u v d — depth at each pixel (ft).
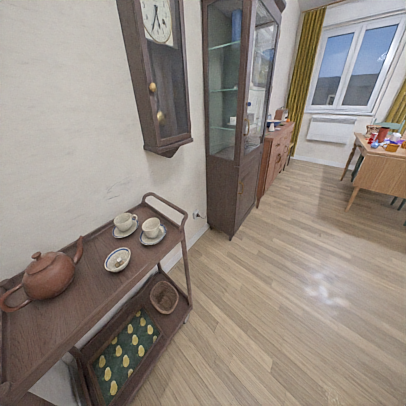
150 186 3.337
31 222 1.931
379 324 3.402
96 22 1.968
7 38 1.463
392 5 7.161
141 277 1.896
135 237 2.422
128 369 2.610
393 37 7.838
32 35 1.581
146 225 2.397
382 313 3.572
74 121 2.037
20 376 1.197
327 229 5.894
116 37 2.184
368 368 2.853
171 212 4.116
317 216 6.547
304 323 3.465
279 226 6.098
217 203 5.113
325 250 5.093
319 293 3.985
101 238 2.422
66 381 2.449
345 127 9.876
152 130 2.609
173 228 2.571
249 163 4.634
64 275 1.667
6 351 1.311
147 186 3.272
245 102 3.403
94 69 2.073
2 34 1.434
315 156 11.754
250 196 5.691
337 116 9.958
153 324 3.137
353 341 3.180
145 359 2.728
